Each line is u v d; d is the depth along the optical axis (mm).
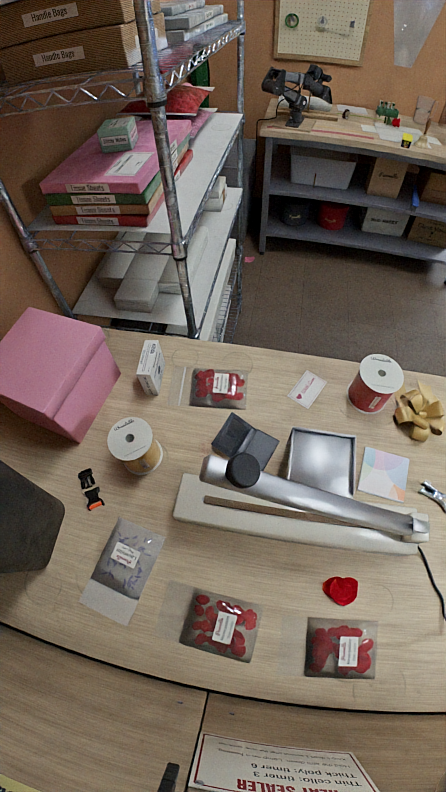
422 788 231
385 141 1551
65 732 268
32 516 522
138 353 842
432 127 1724
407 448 697
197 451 711
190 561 601
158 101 438
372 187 1873
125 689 424
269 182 1892
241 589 574
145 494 667
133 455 605
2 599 558
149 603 563
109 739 279
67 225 745
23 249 780
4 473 440
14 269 765
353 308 2116
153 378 725
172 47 555
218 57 1750
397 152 1536
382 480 659
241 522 563
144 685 458
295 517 558
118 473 689
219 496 586
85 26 404
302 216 2186
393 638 515
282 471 684
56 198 679
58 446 721
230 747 309
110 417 755
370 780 252
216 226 1229
